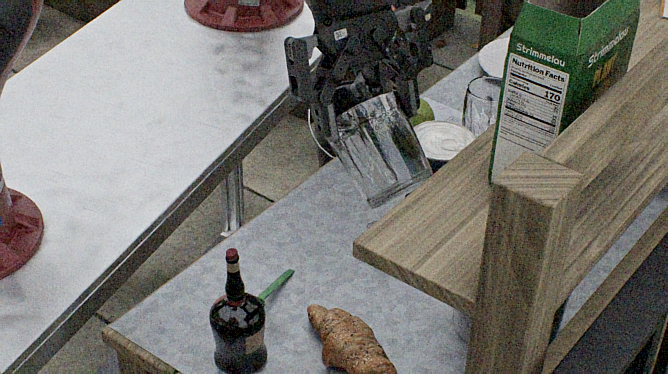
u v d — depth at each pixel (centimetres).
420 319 127.0
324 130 98.2
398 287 131.4
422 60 100.4
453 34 359.9
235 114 157.5
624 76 87.9
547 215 74.4
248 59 170.4
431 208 93.0
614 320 89.3
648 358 97.8
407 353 122.5
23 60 340.7
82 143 150.7
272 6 180.5
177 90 162.5
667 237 98.3
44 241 133.5
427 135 138.6
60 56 170.0
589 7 94.2
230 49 172.8
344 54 96.0
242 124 155.4
